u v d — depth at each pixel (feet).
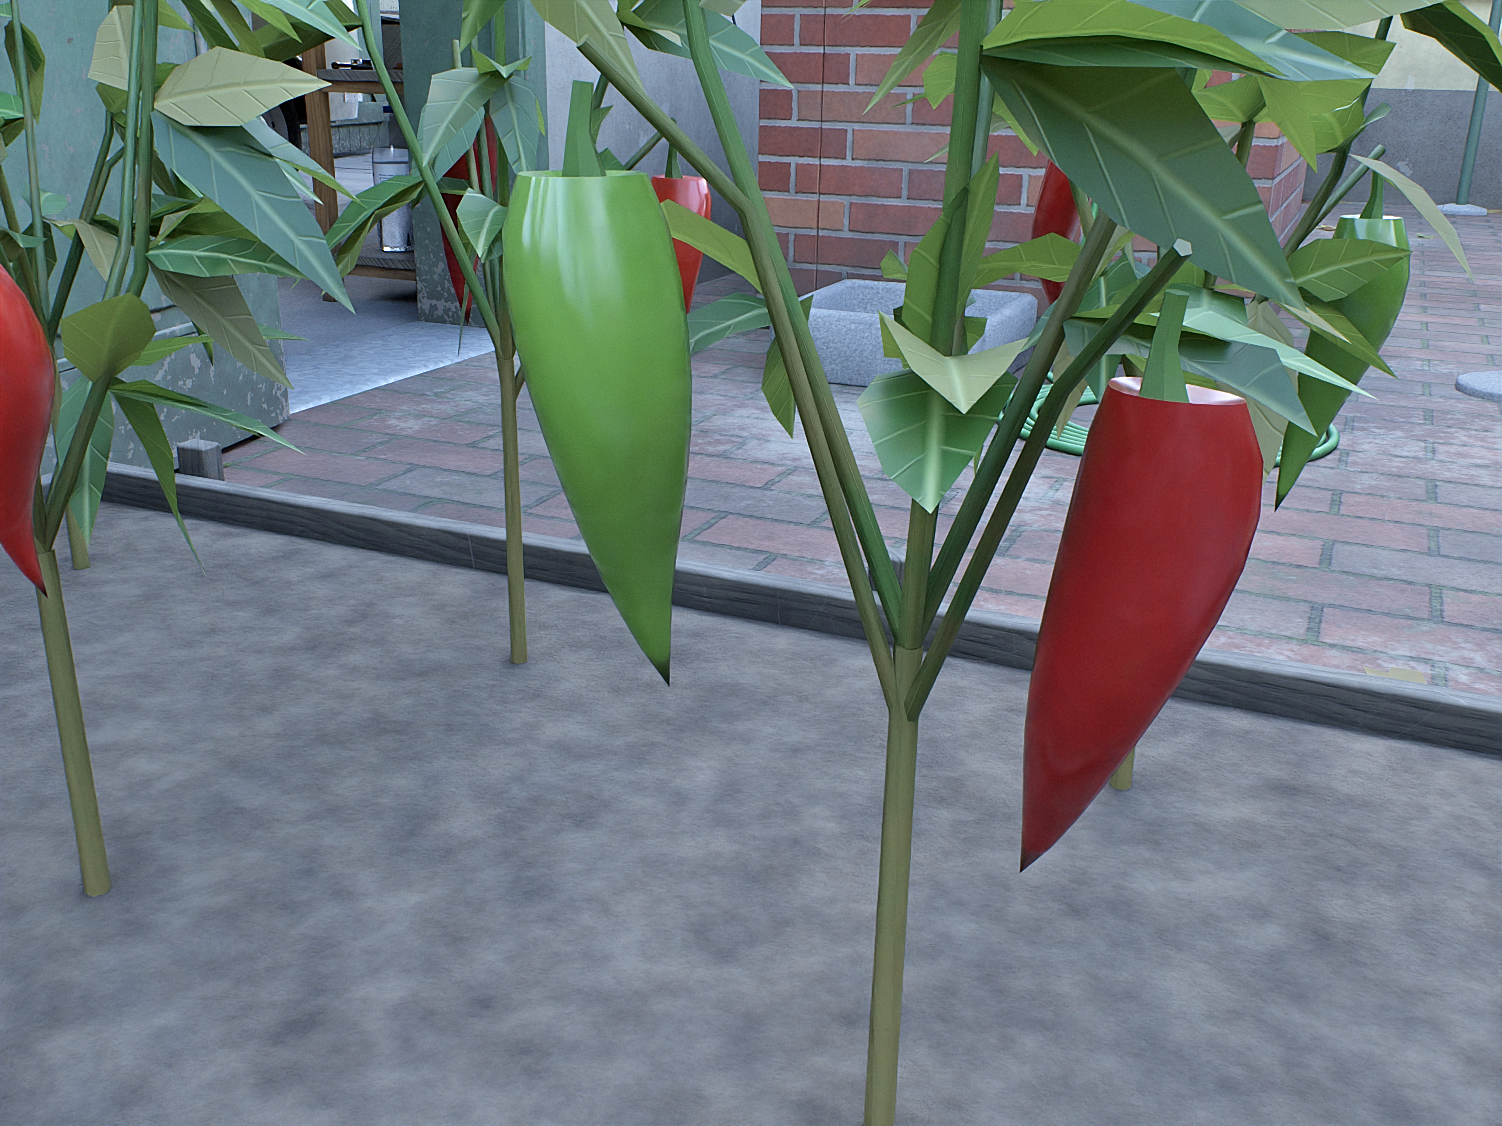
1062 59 1.248
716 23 3.130
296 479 6.887
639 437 1.514
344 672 3.575
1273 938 2.568
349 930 2.540
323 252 2.201
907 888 1.912
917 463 1.263
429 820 2.908
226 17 2.204
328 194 11.351
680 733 3.286
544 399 1.479
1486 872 2.788
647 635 1.681
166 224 2.337
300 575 4.221
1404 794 3.079
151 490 4.871
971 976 2.442
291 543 4.493
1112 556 1.323
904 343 1.316
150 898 2.622
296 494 4.698
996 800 3.022
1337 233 2.789
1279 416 2.635
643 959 2.477
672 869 2.747
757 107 13.413
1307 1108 2.145
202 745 3.196
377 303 11.609
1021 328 9.424
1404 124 20.973
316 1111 2.103
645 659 3.690
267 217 2.170
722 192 1.542
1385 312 2.806
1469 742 3.346
